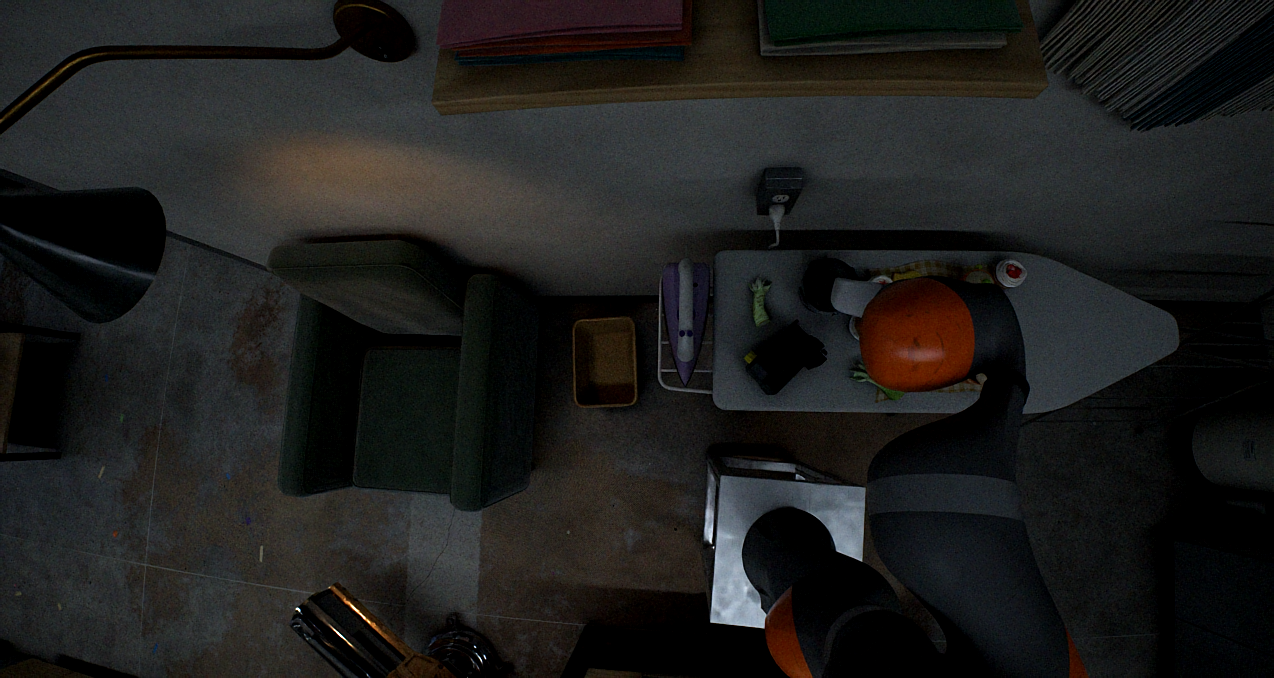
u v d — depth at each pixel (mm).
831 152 787
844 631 493
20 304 2365
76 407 2196
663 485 1790
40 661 1886
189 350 2149
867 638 424
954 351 417
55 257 418
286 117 710
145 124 708
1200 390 1585
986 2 338
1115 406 1624
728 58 385
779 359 868
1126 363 861
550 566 1794
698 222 1108
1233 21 400
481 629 1787
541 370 1917
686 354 889
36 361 2283
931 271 937
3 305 2386
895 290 460
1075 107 613
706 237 1201
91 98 631
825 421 1754
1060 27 458
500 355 1382
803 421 1764
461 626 1798
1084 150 714
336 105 685
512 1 369
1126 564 1534
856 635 435
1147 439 1589
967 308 416
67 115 667
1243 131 601
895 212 1006
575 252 1342
